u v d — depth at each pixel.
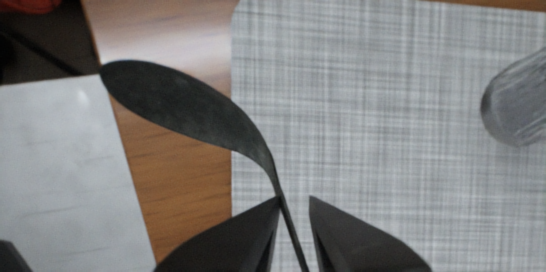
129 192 0.363
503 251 0.254
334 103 0.231
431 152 0.242
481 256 0.252
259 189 0.231
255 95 0.225
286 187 0.233
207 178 0.229
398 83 0.235
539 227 0.255
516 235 0.254
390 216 0.242
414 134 0.239
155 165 0.225
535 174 0.252
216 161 0.229
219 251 0.084
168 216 0.228
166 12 0.218
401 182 0.241
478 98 0.242
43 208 0.355
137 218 0.366
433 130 0.240
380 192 0.240
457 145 0.243
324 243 0.111
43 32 0.862
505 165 0.248
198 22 0.220
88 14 0.213
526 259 0.256
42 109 0.347
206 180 0.229
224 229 0.098
